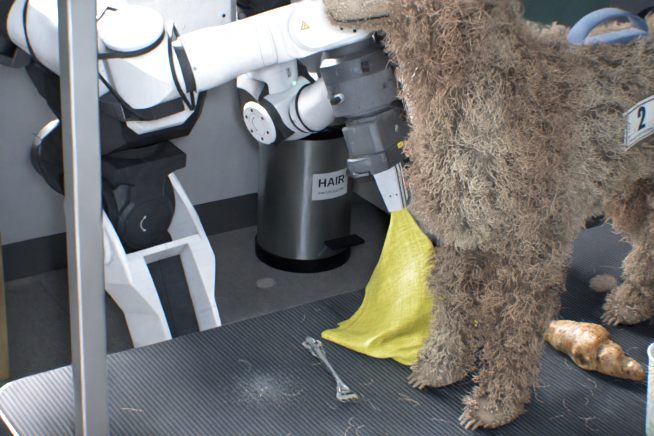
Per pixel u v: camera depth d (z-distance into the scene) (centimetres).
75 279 108.4
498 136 136.3
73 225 106.3
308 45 157.0
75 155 103.4
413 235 167.0
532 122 136.6
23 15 163.7
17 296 351.9
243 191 393.9
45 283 359.5
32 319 340.8
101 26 156.8
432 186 142.1
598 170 143.5
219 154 383.9
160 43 156.1
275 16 157.7
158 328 197.0
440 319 160.1
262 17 159.4
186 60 156.4
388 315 169.2
